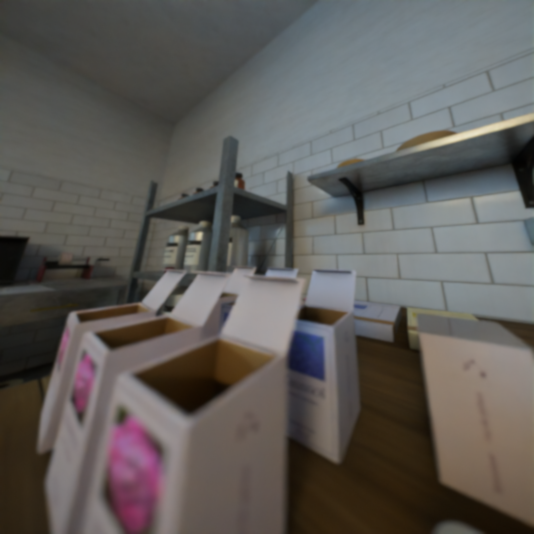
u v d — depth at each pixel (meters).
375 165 0.498
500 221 0.479
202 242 0.778
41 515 0.102
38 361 1.182
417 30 0.711
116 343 0.148
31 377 1.022
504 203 0.481
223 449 0.069
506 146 0.413
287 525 0.098
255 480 0.079
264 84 1.228
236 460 0.072
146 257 1.703
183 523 0.056
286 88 1.088
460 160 0.472
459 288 0.495
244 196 0.638
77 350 0.153
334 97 0.871
